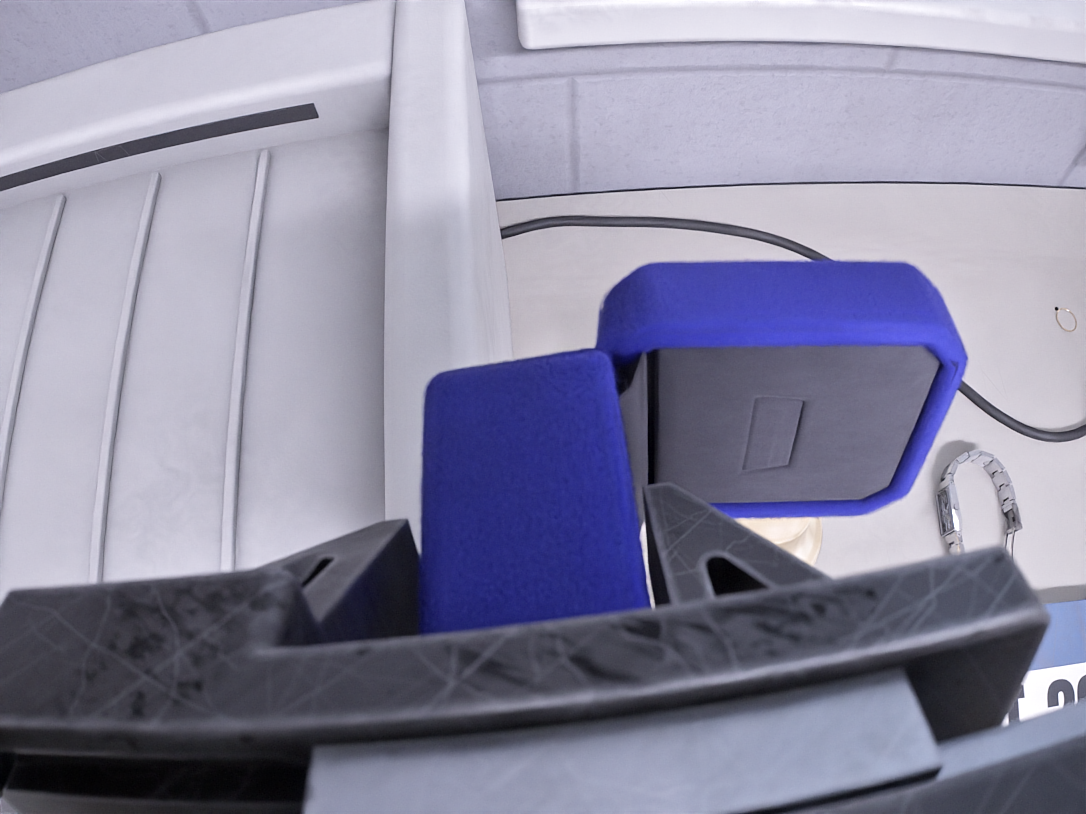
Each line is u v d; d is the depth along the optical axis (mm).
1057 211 503
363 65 266
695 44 411
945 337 111
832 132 482
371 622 81
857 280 118
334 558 88
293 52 272
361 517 233
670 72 431
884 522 424
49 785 55
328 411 247
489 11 382
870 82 436
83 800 54
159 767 56
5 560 232
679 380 124
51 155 272
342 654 52
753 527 372
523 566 94
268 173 287
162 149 284
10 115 276
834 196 512
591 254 500
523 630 52
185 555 230
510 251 504
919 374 118
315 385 251
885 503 148
